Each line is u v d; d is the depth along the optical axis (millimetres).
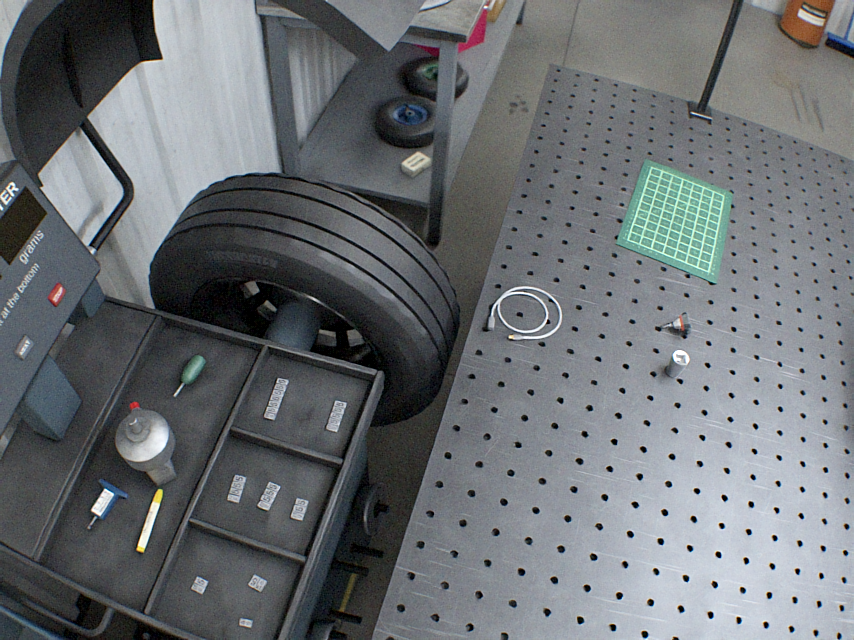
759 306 1279
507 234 1346
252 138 2105
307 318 1358
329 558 1296
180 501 1070
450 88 1894
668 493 1060
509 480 1066
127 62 1256
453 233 2511
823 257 1368
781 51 3515
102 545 1018
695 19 3600
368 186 2349
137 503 1062
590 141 1520
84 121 1191
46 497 1026
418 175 2388
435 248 2468
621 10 3561
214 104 1778
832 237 1406
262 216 1128
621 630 938
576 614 952
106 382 1151
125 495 1057
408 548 1001
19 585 1358
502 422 1121
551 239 1344
